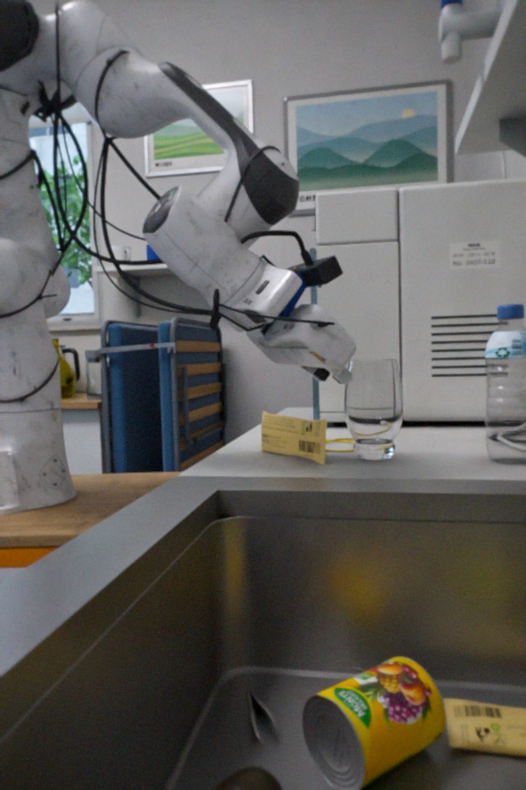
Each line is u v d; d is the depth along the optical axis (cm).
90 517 80.5
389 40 242.3
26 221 89.3
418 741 50.2
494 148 67.9
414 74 241.4
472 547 62.9
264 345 84.5
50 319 283.9
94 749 37.9
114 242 270.3
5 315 81.1
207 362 240.7
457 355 114.5
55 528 75.7
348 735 47.7
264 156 71.7
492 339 78.1
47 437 88.4
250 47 253.0
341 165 247.6
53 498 87.9
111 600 40.6
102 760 38.9
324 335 69.4
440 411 115.8
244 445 100.1
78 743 35.9
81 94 79.2
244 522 67.2
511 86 51.9
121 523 54.7
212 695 63.2
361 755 46.6
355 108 245.0
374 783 49.8
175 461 200.8
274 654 67.8
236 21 253.4
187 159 260.7
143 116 78.1
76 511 83.9
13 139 85.6
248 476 74.4
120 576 42.0
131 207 267.7
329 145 247.9
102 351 202.0
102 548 47.6
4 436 86.0
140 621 45.4
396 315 116.1
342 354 70.2
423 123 240.4
